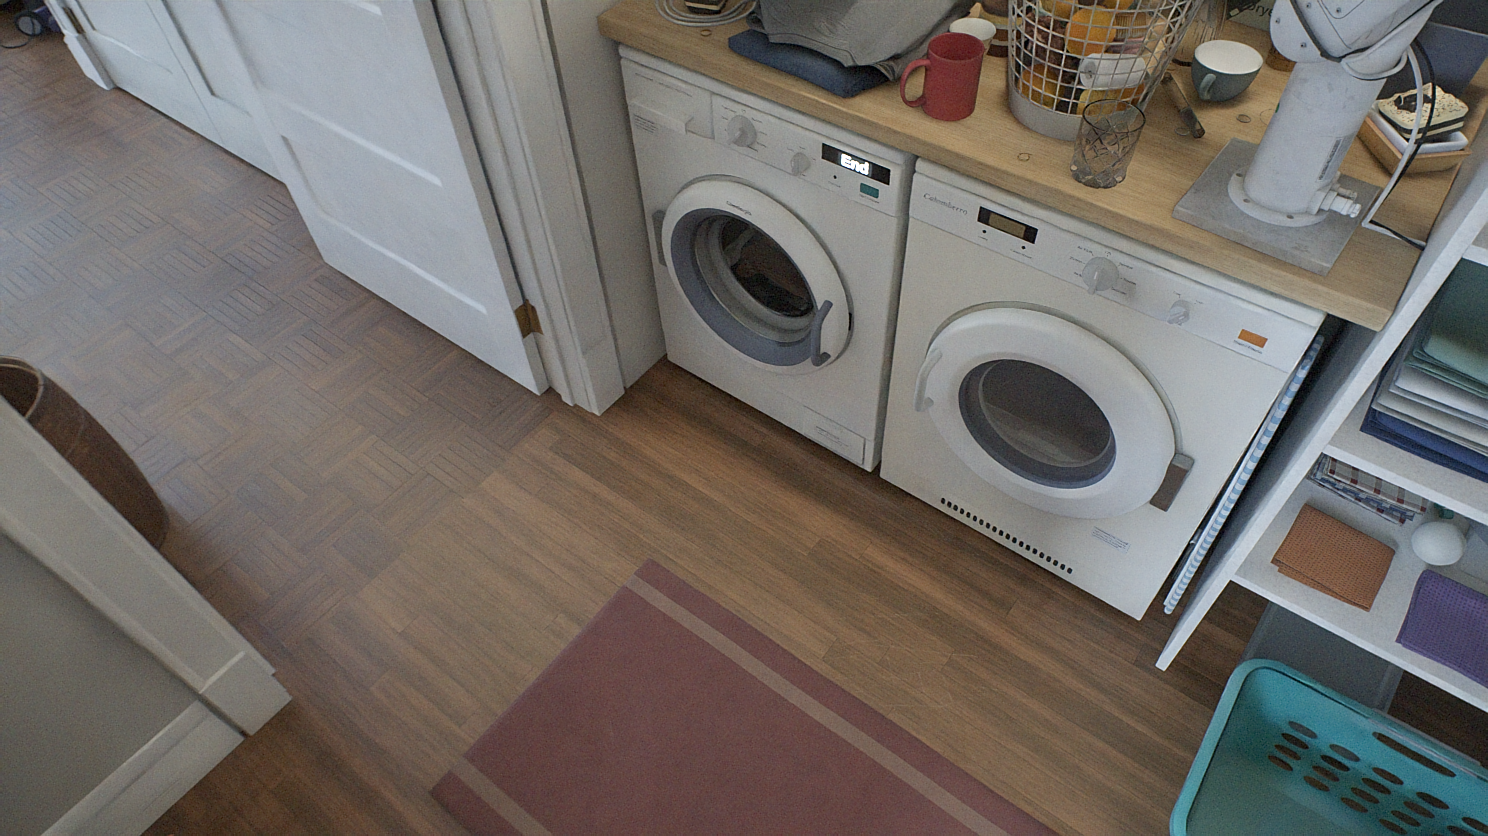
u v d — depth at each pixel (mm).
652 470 2116
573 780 1674
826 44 1461
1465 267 1218
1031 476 1682
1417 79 1119
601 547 1990
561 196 1783
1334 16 946
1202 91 1357
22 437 1194
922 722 1721
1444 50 1275
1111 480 1545
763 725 1725
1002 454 1707
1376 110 1302
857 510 2025
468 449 2177
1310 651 1778
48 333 2484
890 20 1475
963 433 1706
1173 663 1776
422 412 2255
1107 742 1685
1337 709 1457
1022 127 1374
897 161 1438
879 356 1779
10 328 2502
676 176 1811
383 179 2014
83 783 1519
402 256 2257
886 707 1742
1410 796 1465
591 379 2127
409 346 2400
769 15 1485
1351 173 1275
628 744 1712
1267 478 1604
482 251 1939
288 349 2410
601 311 2043
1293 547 1506
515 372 2255
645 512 2043
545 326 2051
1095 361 1406
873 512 2021
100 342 2454
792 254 1672
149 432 2247
